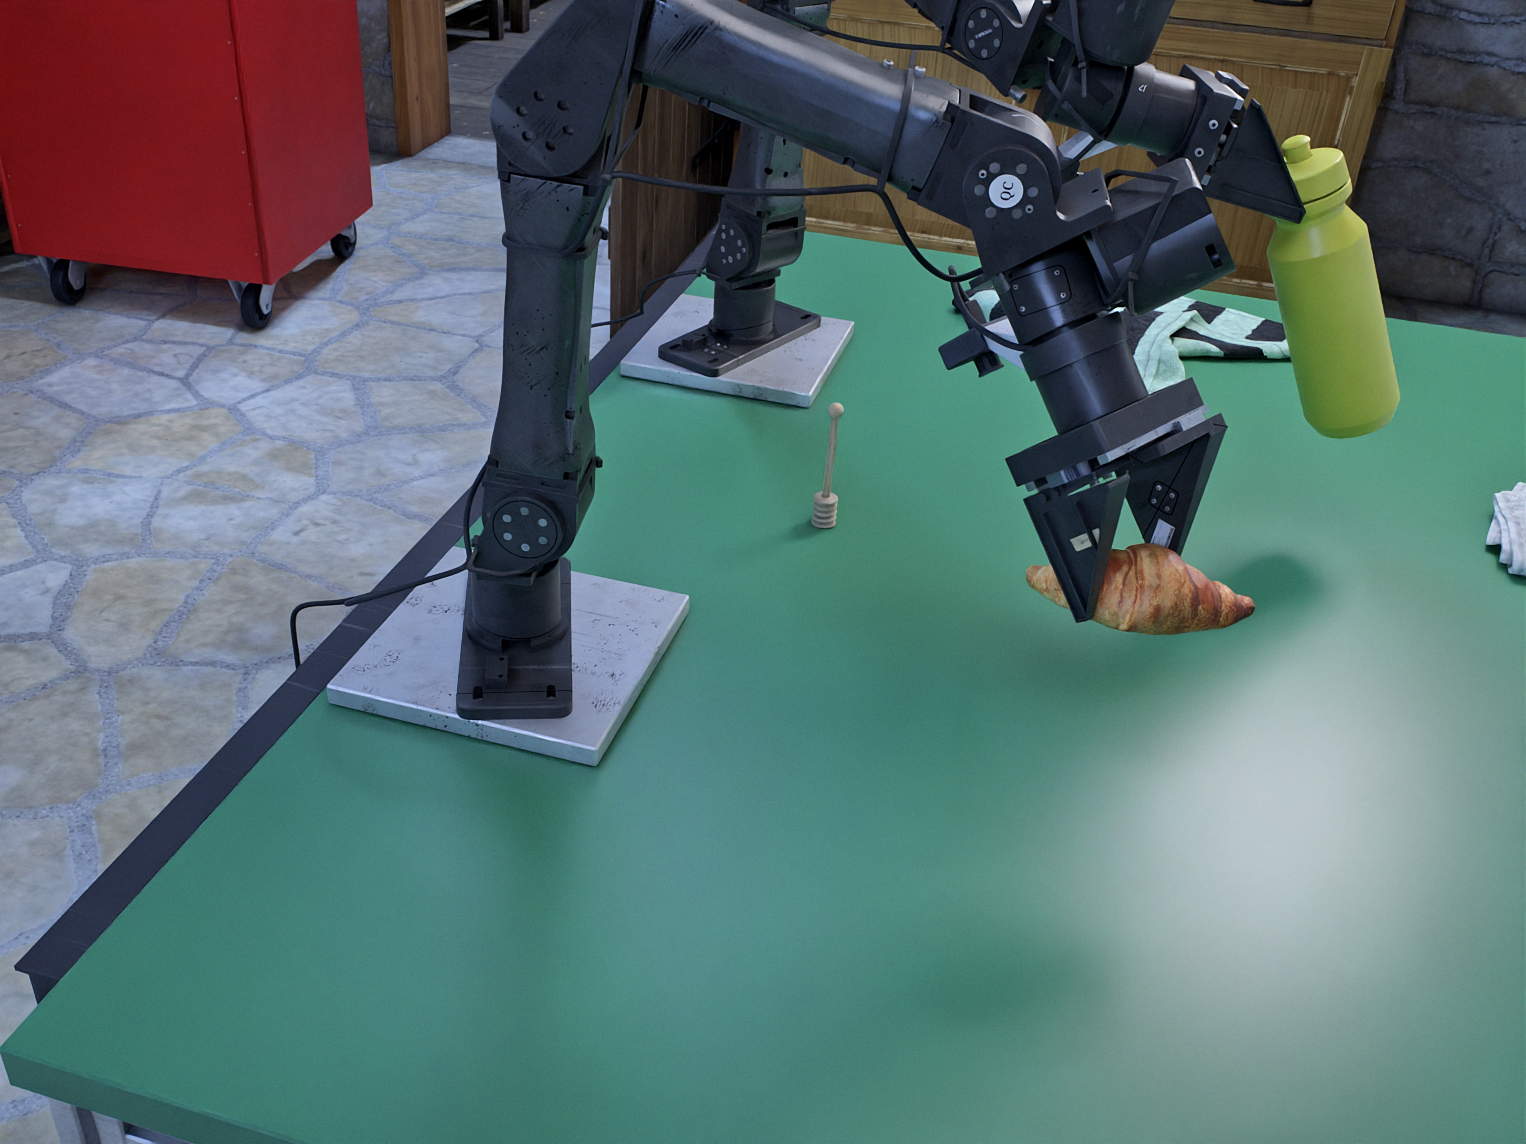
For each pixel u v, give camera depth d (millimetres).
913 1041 775
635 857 881
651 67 787
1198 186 784
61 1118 780
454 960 806
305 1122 715
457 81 5083
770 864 882
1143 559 866
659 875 869
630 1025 774
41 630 2249
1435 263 3699
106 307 3295
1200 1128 738
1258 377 1527
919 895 866
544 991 791
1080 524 839
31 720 2066
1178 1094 754
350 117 3373
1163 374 1487
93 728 2058
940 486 1293
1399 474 1356
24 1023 756
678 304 1574
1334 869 903
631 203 3156
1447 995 820
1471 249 3660
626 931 831
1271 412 1456
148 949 802
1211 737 1008
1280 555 1221
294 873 856
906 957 824
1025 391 1470
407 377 3067
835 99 785
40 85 2981
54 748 2018
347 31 3293
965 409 1428
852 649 1076
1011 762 975
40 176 3090
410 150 4322
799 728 994
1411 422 1453
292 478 2683
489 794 922
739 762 961
